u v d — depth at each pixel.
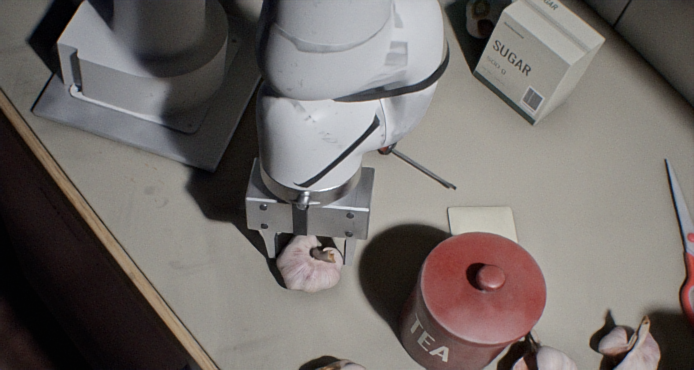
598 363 0.921
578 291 0.950
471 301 0.809
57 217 1.092
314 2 0.588
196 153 0.962
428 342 0.853
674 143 1.037
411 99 0.721
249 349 0.894
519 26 0.934
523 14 0.936
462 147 1.005
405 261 0.945
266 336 0.901
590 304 0.946
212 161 0.960
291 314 0.912
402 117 0.742
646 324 0.866
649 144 1.032
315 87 0.662
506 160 1.004
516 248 0.836
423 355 0.880
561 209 0.987
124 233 0.929
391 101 0.737
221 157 0.969
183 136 0.968
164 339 0.979
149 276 0.914
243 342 0.896
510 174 0.998
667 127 1.045
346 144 0.745
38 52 1.005
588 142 1.025
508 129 1.020
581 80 1.058
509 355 0.916
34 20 1.021
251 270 0.926
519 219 0.977
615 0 1.062
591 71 1.065
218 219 0.945
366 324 0.915
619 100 1.052
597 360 0.922
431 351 0.861
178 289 0.911
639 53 1.084
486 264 0.824
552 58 0.930
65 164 0.953
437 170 0.991
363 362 0.899
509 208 0.977
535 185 0.995
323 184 0.773
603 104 1.048
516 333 0.804
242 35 1.026
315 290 0.900
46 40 1.012
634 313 0.946
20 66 0.995
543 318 0.935
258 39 0.663
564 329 0.932
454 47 1.058
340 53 0.631
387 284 0.934
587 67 1.067
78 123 0.963
